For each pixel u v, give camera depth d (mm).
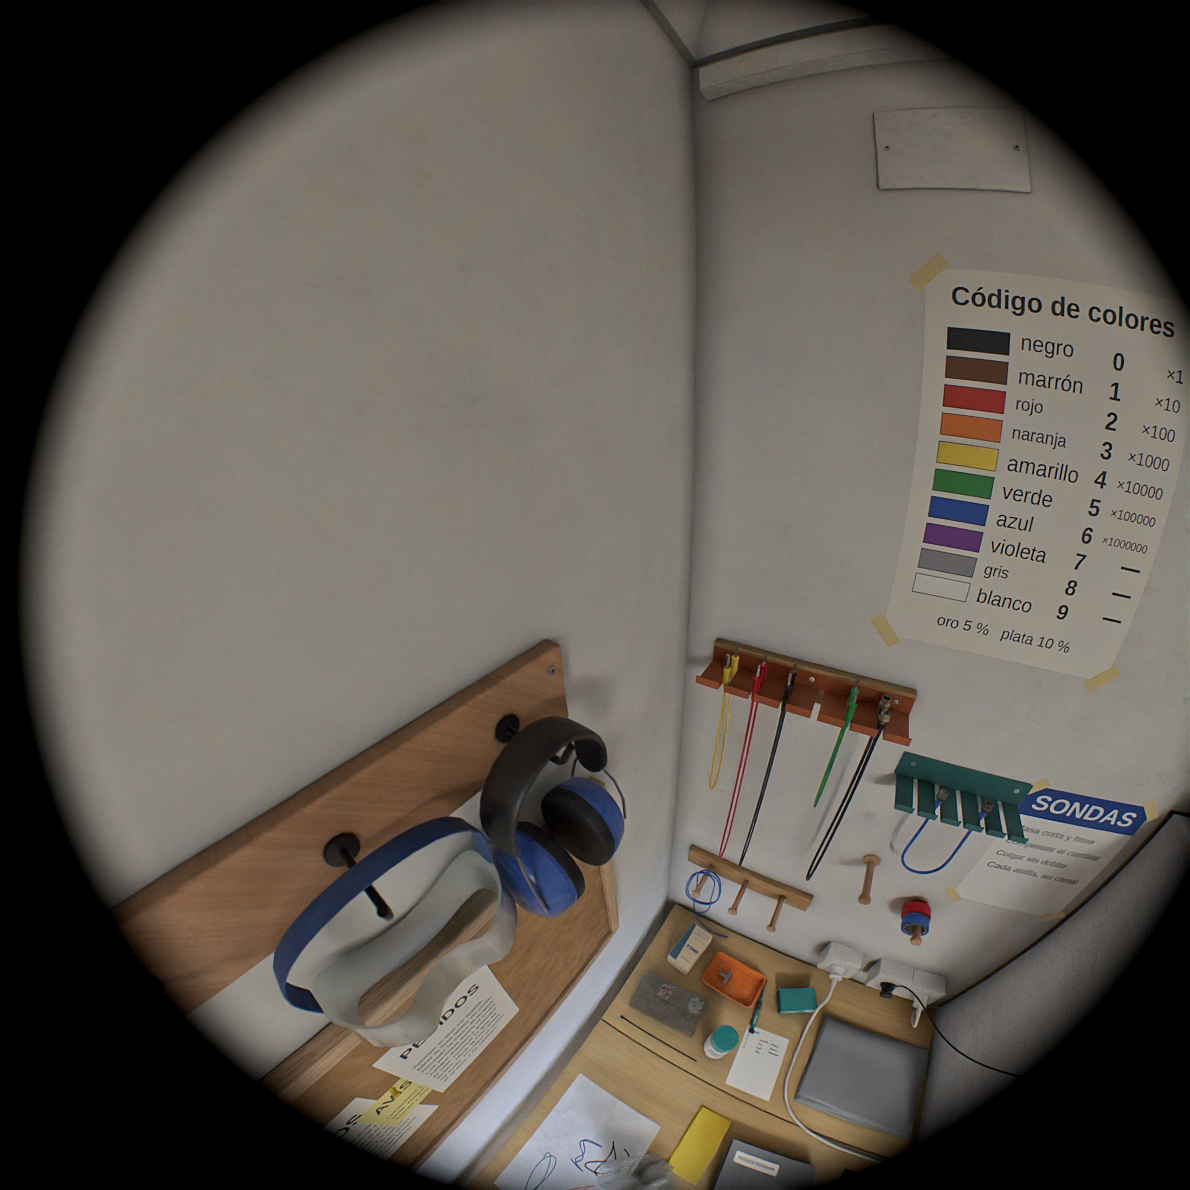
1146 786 270
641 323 344
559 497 308
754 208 344
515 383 244
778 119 280
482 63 131
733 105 293
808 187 305
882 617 438
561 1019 536
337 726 183
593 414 319
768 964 756
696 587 574
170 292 78
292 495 146
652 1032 623
